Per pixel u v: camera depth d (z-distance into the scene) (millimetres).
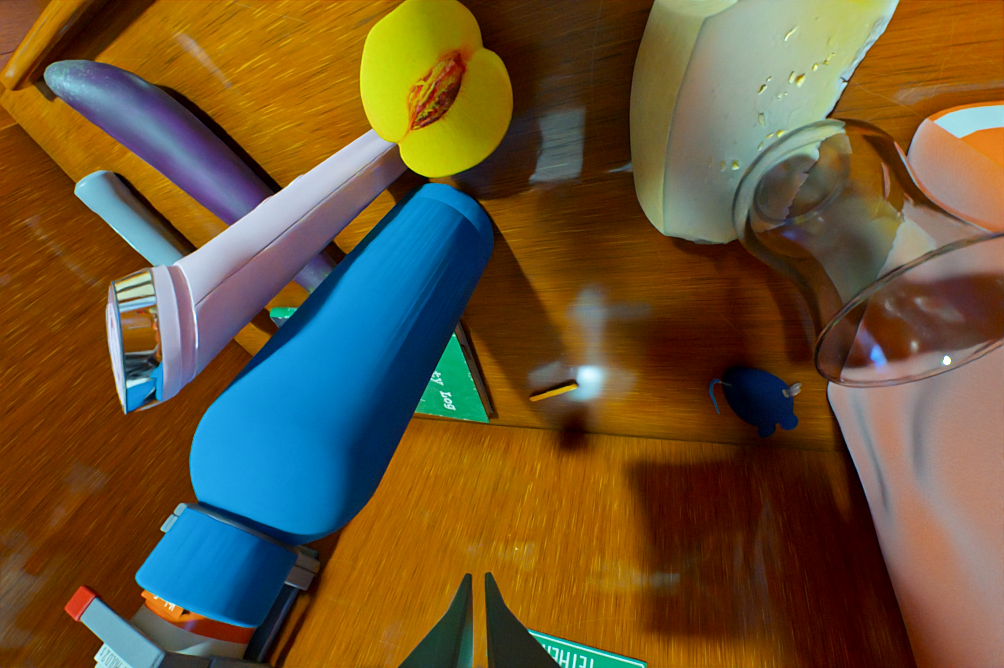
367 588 340
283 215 141
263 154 240
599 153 185
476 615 299
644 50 139
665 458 345
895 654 207
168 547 99
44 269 302
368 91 161
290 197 148
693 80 118
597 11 143
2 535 273
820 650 221
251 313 127
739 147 141
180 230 326
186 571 95
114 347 107
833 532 264
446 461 417
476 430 435
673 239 208
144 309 98
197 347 108
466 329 319
